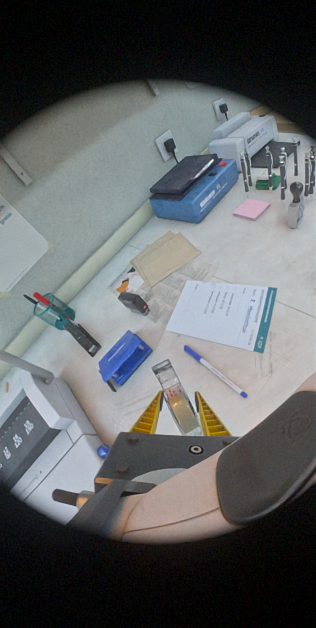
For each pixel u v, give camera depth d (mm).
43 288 643
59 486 321
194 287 500
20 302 612
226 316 422
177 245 612
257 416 307
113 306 595
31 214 531
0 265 531
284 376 320
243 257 487
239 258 490
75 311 664
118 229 713
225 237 549
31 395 379
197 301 474
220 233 566
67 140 499
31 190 504
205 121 744
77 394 481
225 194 659
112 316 574
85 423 401
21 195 493
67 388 483
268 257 455
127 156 627
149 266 615
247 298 423
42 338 667
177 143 717
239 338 386
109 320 571
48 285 650
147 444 107
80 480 314
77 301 690
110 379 464
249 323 393
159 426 363
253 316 397
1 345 622
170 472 72
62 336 624
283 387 312
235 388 337
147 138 639
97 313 610
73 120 480
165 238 661
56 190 545
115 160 610
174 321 471
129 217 727
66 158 521
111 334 538
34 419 372
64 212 586
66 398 435
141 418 171
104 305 616
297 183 388
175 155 737
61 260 644
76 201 594
